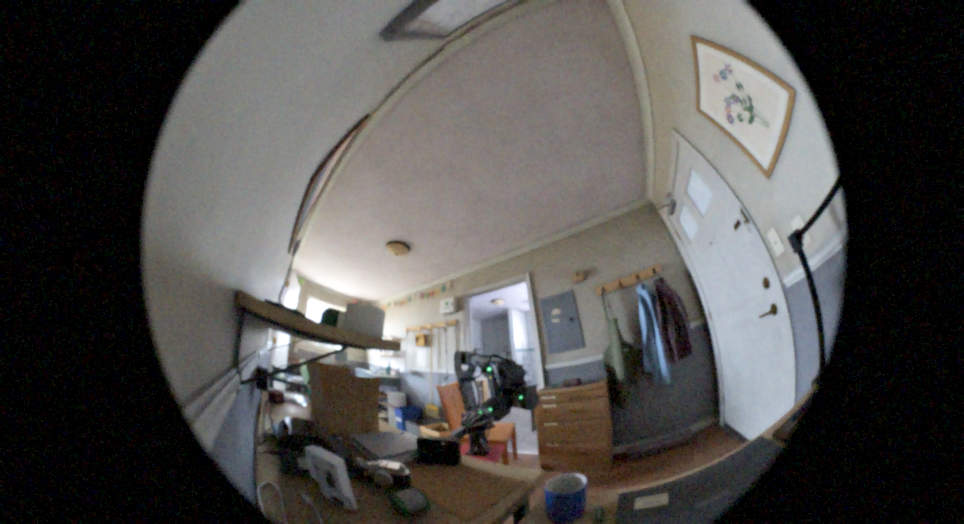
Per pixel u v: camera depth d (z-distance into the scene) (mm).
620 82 842
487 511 143
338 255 2336
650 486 106
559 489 182
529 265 2346
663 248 1519
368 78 228
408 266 2711
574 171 1523
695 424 618
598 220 2050
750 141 243
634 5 297
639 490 103
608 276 1767
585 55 733
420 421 2023
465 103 1024
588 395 1163
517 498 181
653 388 1065
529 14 549
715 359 783
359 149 1164
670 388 968
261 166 90
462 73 855
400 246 2191
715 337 820
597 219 2052
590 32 595
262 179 105
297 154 178
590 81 878
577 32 612
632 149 1293
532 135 1246
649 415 954
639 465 596
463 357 706
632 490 122
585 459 865
